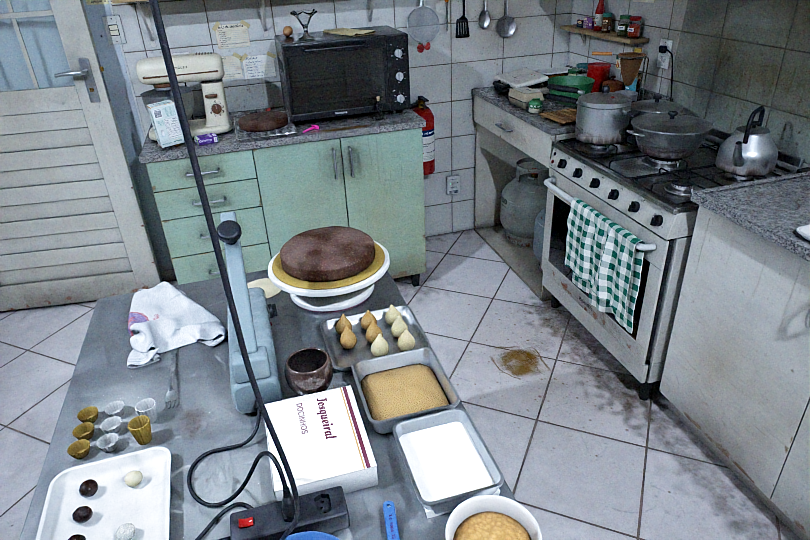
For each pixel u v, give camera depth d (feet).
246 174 8.159
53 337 9.187
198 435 3.239
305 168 8.353
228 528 2.704
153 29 8.705
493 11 9.975
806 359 4.905
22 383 8.210
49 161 8.812
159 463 3.054
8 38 7.985
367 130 8.319
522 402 7.394
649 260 6.403
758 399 5.493
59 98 8.399
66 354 8.771
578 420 7.071
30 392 8.029
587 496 6.106
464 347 8.452
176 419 3.359
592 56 10.009
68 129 8.668
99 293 9.953
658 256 6.243
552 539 5.690
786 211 5.235
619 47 9.271
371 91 8.554
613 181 6.874
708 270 5.834
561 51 10.649
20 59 8.411
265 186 8.313
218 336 4.045
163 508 2.789
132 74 8.904
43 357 8.731
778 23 6.513
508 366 8.029
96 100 8.478
